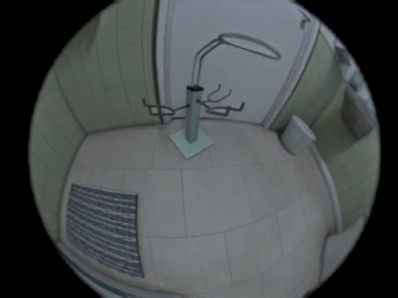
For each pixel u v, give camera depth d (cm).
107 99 34.6
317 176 56.4
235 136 64.3
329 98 37.6
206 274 19.0
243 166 51.2
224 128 67.4
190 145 53.5
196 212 35.1
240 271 19.6
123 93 36.3
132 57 22.9
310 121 69.9
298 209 37.6
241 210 37.4
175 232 29.0
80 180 26.8
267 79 44.9
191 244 27.0
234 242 28.7
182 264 21.0
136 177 38.7
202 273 19.2
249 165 52.2
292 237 27.4
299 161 62.6
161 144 51.7
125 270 11.3
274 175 50.5
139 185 37.0
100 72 20.1
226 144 58.6
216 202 38.6
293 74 35.3
